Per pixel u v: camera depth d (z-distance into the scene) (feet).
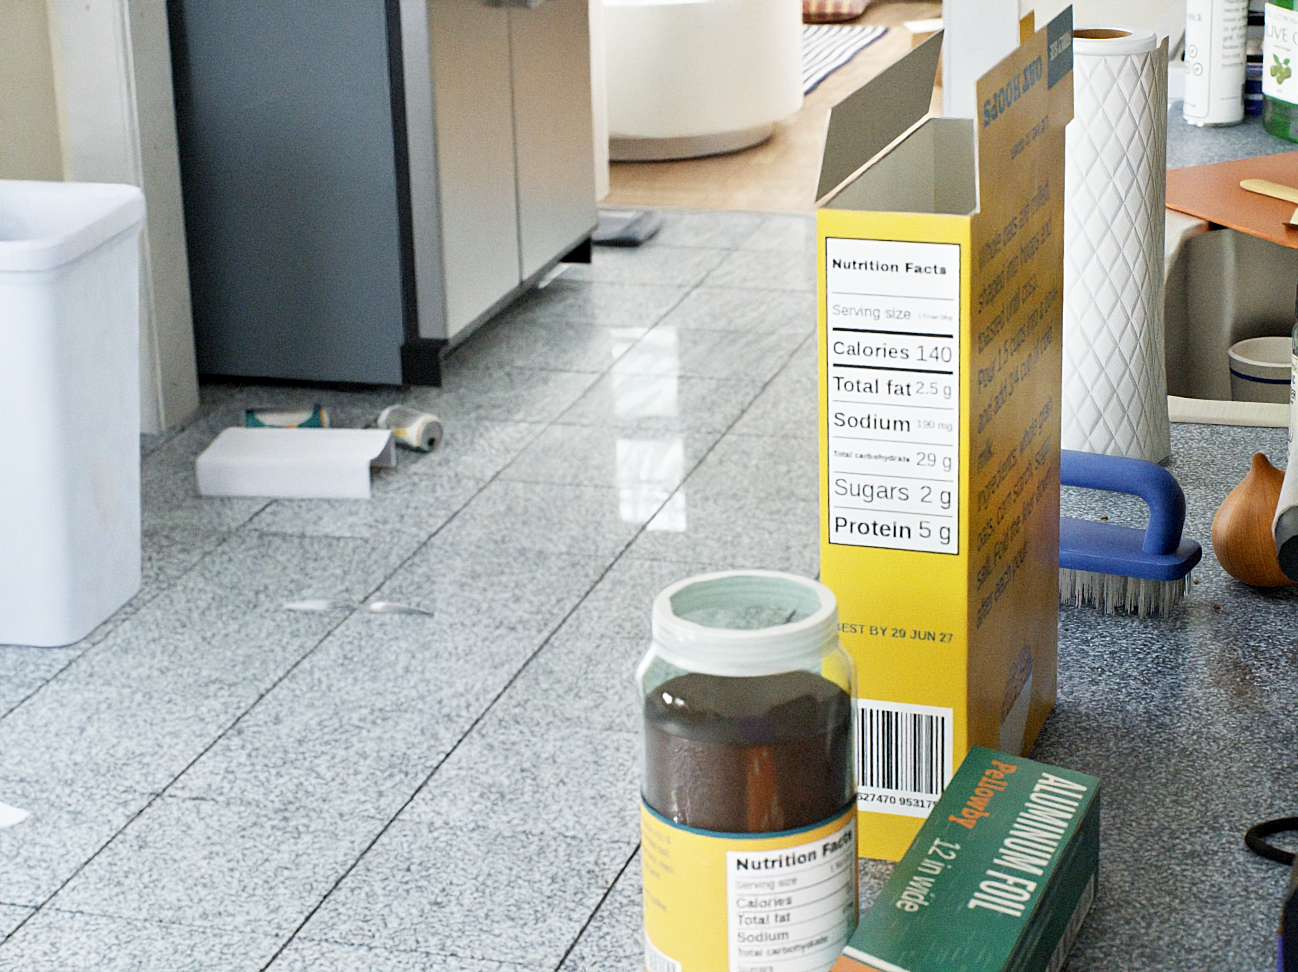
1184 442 6.174
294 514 15.095
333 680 12.906
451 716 12.494
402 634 13.415
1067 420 5.891
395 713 12.525
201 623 13.629
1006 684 4.428
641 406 16.742
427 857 11.163
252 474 15.344
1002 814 3.986
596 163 21.708
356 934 10.570
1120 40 5.674
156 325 16.374
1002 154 4.056
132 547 13.890
